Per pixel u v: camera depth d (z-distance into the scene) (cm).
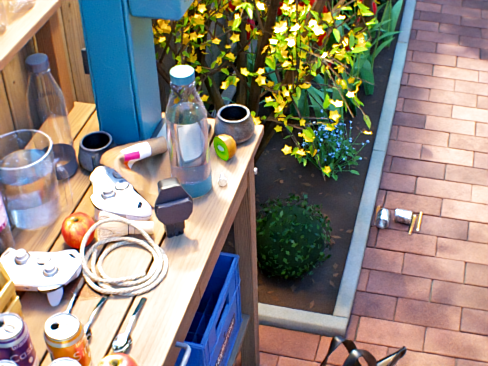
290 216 248.4
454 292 256.2
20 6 146.7
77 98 210.0
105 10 154.1
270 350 241.0
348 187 294.7
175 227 154.0
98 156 167.8
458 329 244.4
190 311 153.4
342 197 289.7
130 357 126.7
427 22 394.5
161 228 157.3
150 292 144.4
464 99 341.0
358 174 294.9
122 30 156.2
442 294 255.8
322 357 238.1
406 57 368.6
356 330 247.2
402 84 351.1
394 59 359.6
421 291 257.2
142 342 135.5
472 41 379.5
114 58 161.1
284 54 200.8
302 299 253.4
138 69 163.4
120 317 139.9
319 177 299.2
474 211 285.8
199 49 258.5
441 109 335.7
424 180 300.0
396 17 367.2
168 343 135.2
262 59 226.7
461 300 253.5
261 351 241.1
